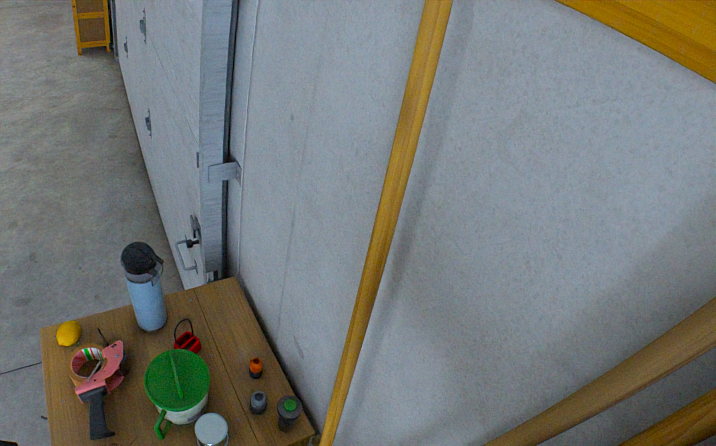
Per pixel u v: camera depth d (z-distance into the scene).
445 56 0.396
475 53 0.364
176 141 1.460
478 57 0.363
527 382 0.385
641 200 0.263
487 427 0.445
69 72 3.637
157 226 2.416
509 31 0.327
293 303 0.889
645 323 0.274
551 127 0.316
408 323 0.543
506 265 0.386
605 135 0.278
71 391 0.824
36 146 2.715
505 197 0.372
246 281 1.179
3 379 1.518
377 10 0.467
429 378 0.526
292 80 0.688
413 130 0.372
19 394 1.496
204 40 0.787
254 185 0.951
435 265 0.476
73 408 0.798
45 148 2.720
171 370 0.814
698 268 0.236
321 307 0.769
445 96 0.409
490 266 0.404
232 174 1.042
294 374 0.993
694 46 0.199
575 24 0.276
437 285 0.479
